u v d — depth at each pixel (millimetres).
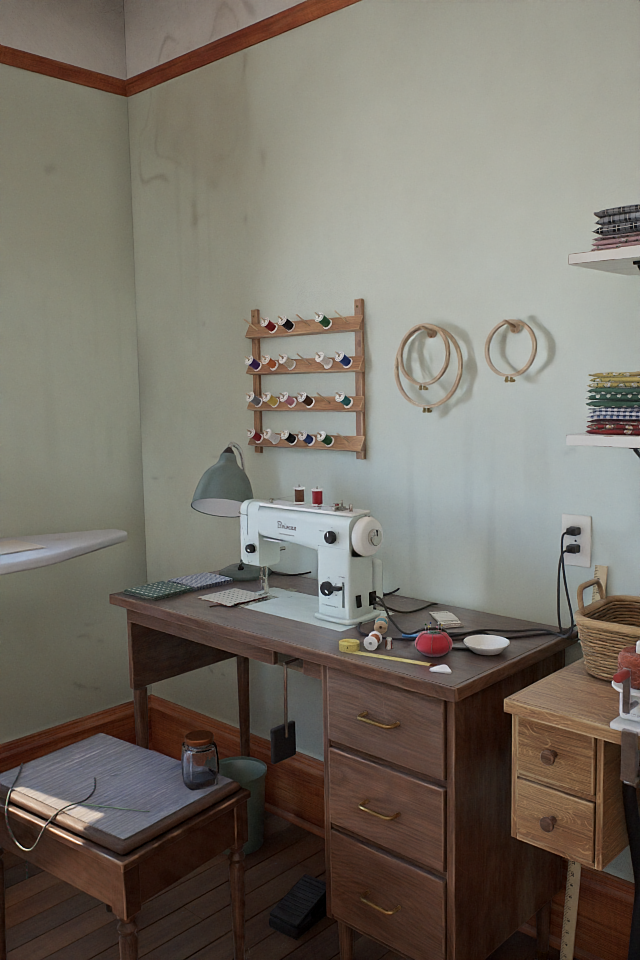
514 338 1950
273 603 2133
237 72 2484
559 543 1920
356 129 2205
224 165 2558
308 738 2535
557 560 1927
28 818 1739
